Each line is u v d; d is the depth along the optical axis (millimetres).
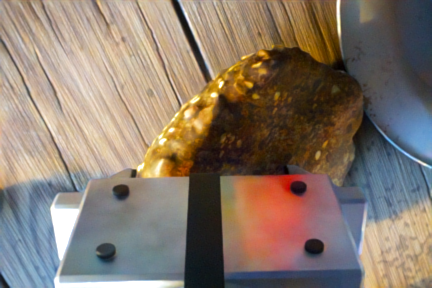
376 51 296
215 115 236
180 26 287
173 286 171
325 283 172
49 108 283
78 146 290
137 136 295
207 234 185
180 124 241
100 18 278
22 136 283
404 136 310
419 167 337
